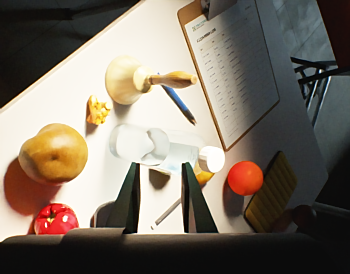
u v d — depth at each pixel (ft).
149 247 0.206
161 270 0.187
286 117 3.218
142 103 2.212
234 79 2.697
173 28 2.295
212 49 2.514
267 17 2.881
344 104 9.263
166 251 0.202
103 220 2.056
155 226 2.377
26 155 1.645
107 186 2.123
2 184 1.747
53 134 1.671
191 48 2.396
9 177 1.763
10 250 0.203
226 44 2.597
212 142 2.648
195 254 0.199
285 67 3.118
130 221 0.533
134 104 2.175
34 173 1.663
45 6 4.229
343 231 10.126
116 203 0.514
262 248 0.204
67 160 1.689
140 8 2.122
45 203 1.895
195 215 0.482
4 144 1.731
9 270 0.187
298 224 3.362
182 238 0.220
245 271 0.186
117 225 0.460
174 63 2.334
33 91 1.788
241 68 2.732
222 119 2.665
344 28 4.096
